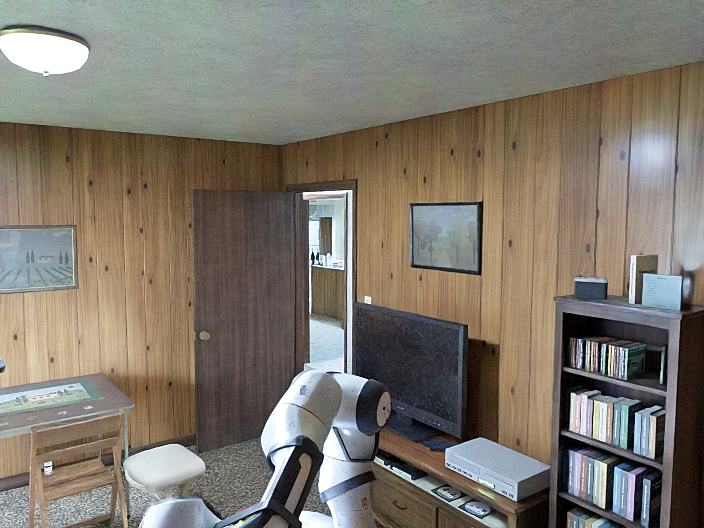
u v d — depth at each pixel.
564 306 2.362
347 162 4.050
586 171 2.564
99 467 3.123
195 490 3.771
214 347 4.344
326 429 1.007
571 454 2.430
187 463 3.058
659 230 2.315
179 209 4.341
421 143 3.425
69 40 1.839
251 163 4.670
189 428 4.510
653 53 2.063
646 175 2.347
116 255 4.091
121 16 1.690
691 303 2.229
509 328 2.956
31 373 3.819
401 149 3.574
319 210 14.648
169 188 4.284
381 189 3.754
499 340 3.013
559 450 2.427
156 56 2.118
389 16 1.686
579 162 2.589
